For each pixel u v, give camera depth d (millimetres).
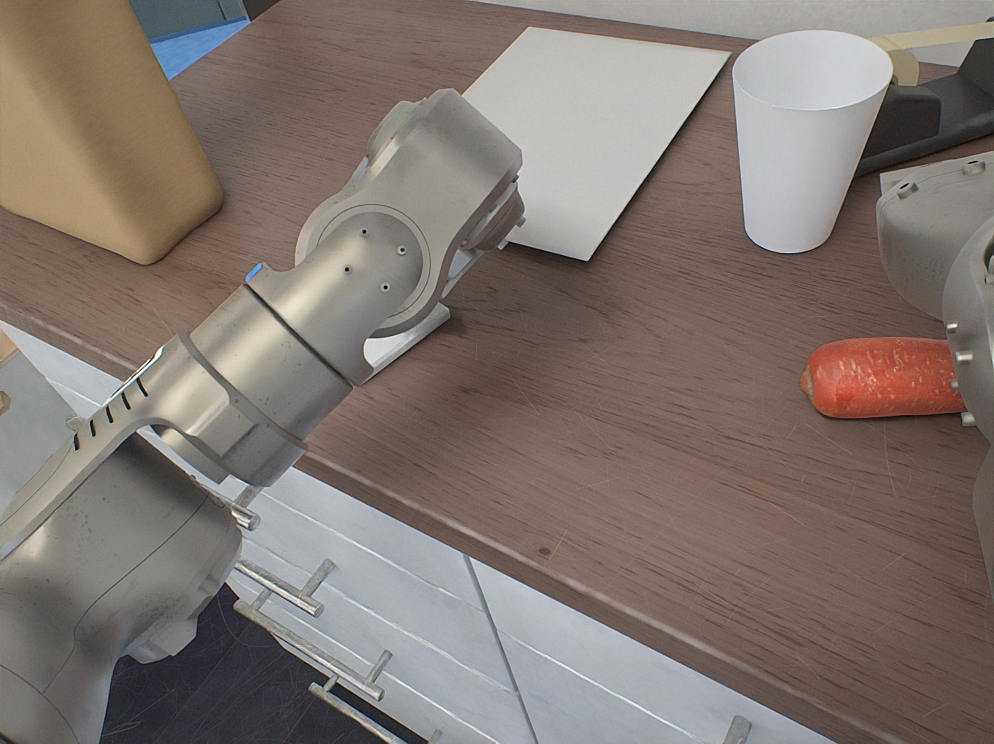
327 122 681
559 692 577
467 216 302
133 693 1340
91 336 546
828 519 379
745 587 364
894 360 383
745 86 465
